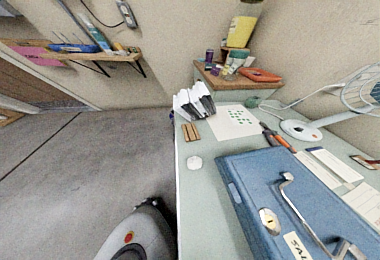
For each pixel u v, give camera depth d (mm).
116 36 662
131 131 1113
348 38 296
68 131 1061
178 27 665
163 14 599
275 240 105
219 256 138
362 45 276
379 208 189
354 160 270
